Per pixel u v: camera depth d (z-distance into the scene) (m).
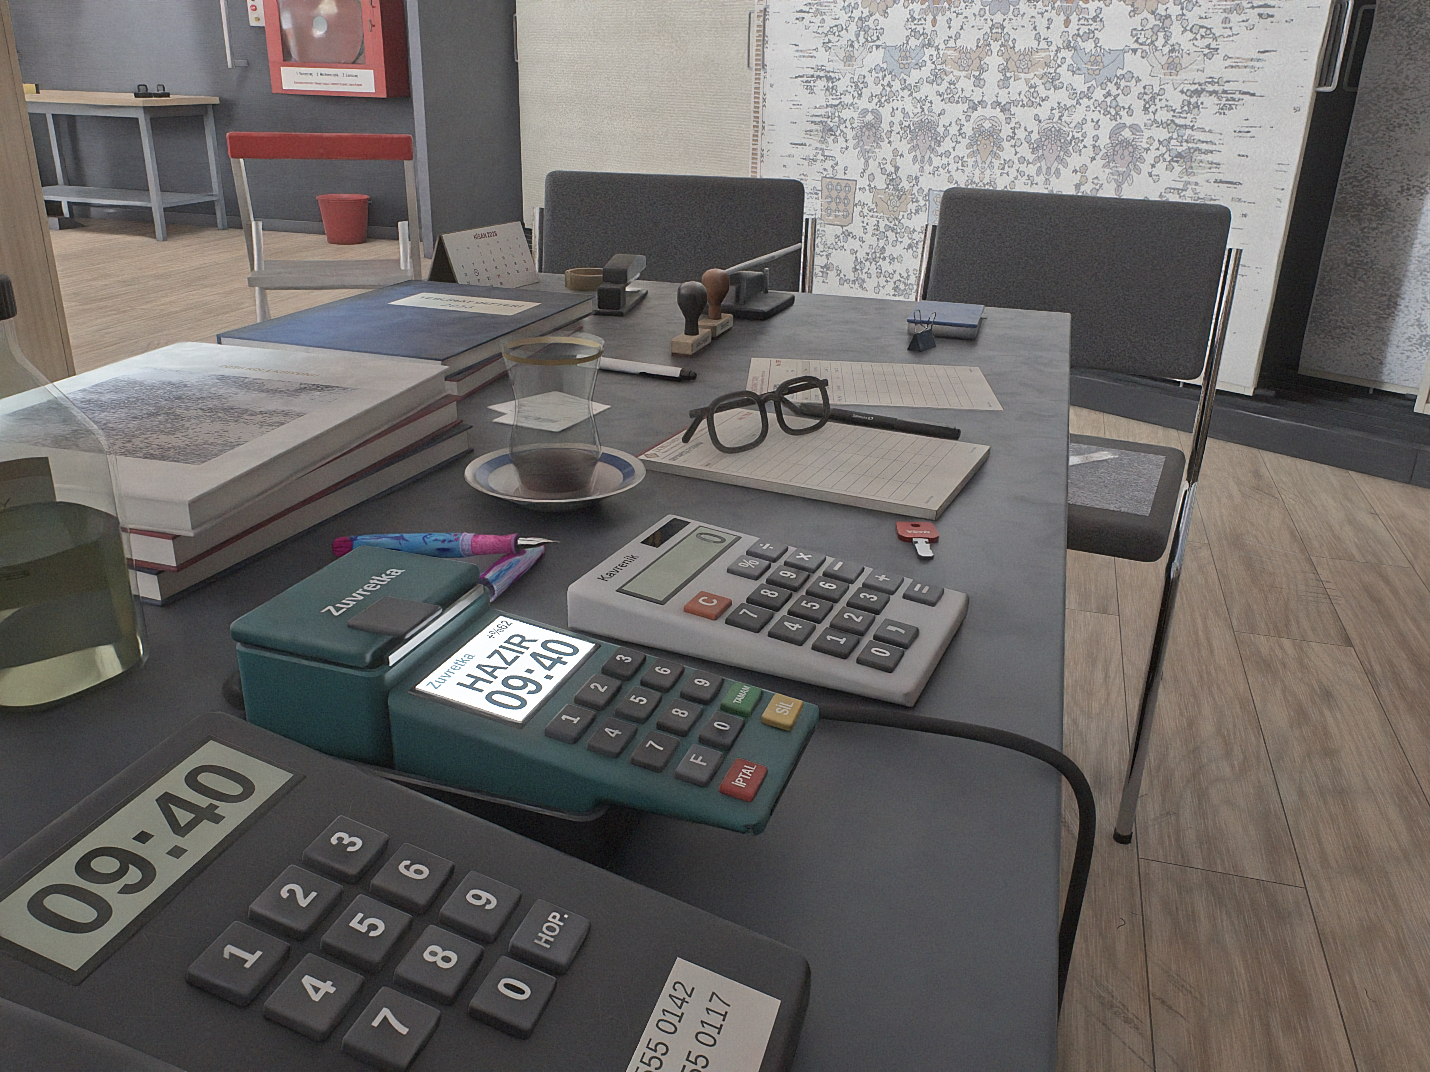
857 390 0.999
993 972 0.361
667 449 0.814
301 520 0.670
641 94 5.536
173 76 6.828
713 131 5.268
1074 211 1.868
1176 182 3.463
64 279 5.403
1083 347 1.891
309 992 0.276
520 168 6.398
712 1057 0.294
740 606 0.547
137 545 0.578
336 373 0.784
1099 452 1.822
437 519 0.700
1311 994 1.398
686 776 0.377
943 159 4.003
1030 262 1.905
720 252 2.019
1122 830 1.656
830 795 0.446
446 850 0.334
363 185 6.750
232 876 0.306
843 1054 0.330
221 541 0.604
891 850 0.416
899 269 4.246
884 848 0.417
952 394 0.995
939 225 1.957
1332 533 2.818
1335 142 3.581
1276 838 1.683
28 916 0.279
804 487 0.749
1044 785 0.456
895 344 1.173
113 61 6.898
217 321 4.664
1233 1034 1.336
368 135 2.668
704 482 0.774
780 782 0.386
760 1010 0.311
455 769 0.397
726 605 0.547
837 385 1.013
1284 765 1.862
